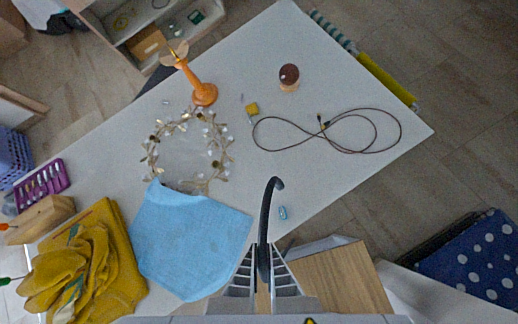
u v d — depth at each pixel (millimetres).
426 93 1386
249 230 624
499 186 1180
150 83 1647
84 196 768
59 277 513
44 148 1905
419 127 609
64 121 1946
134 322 98
